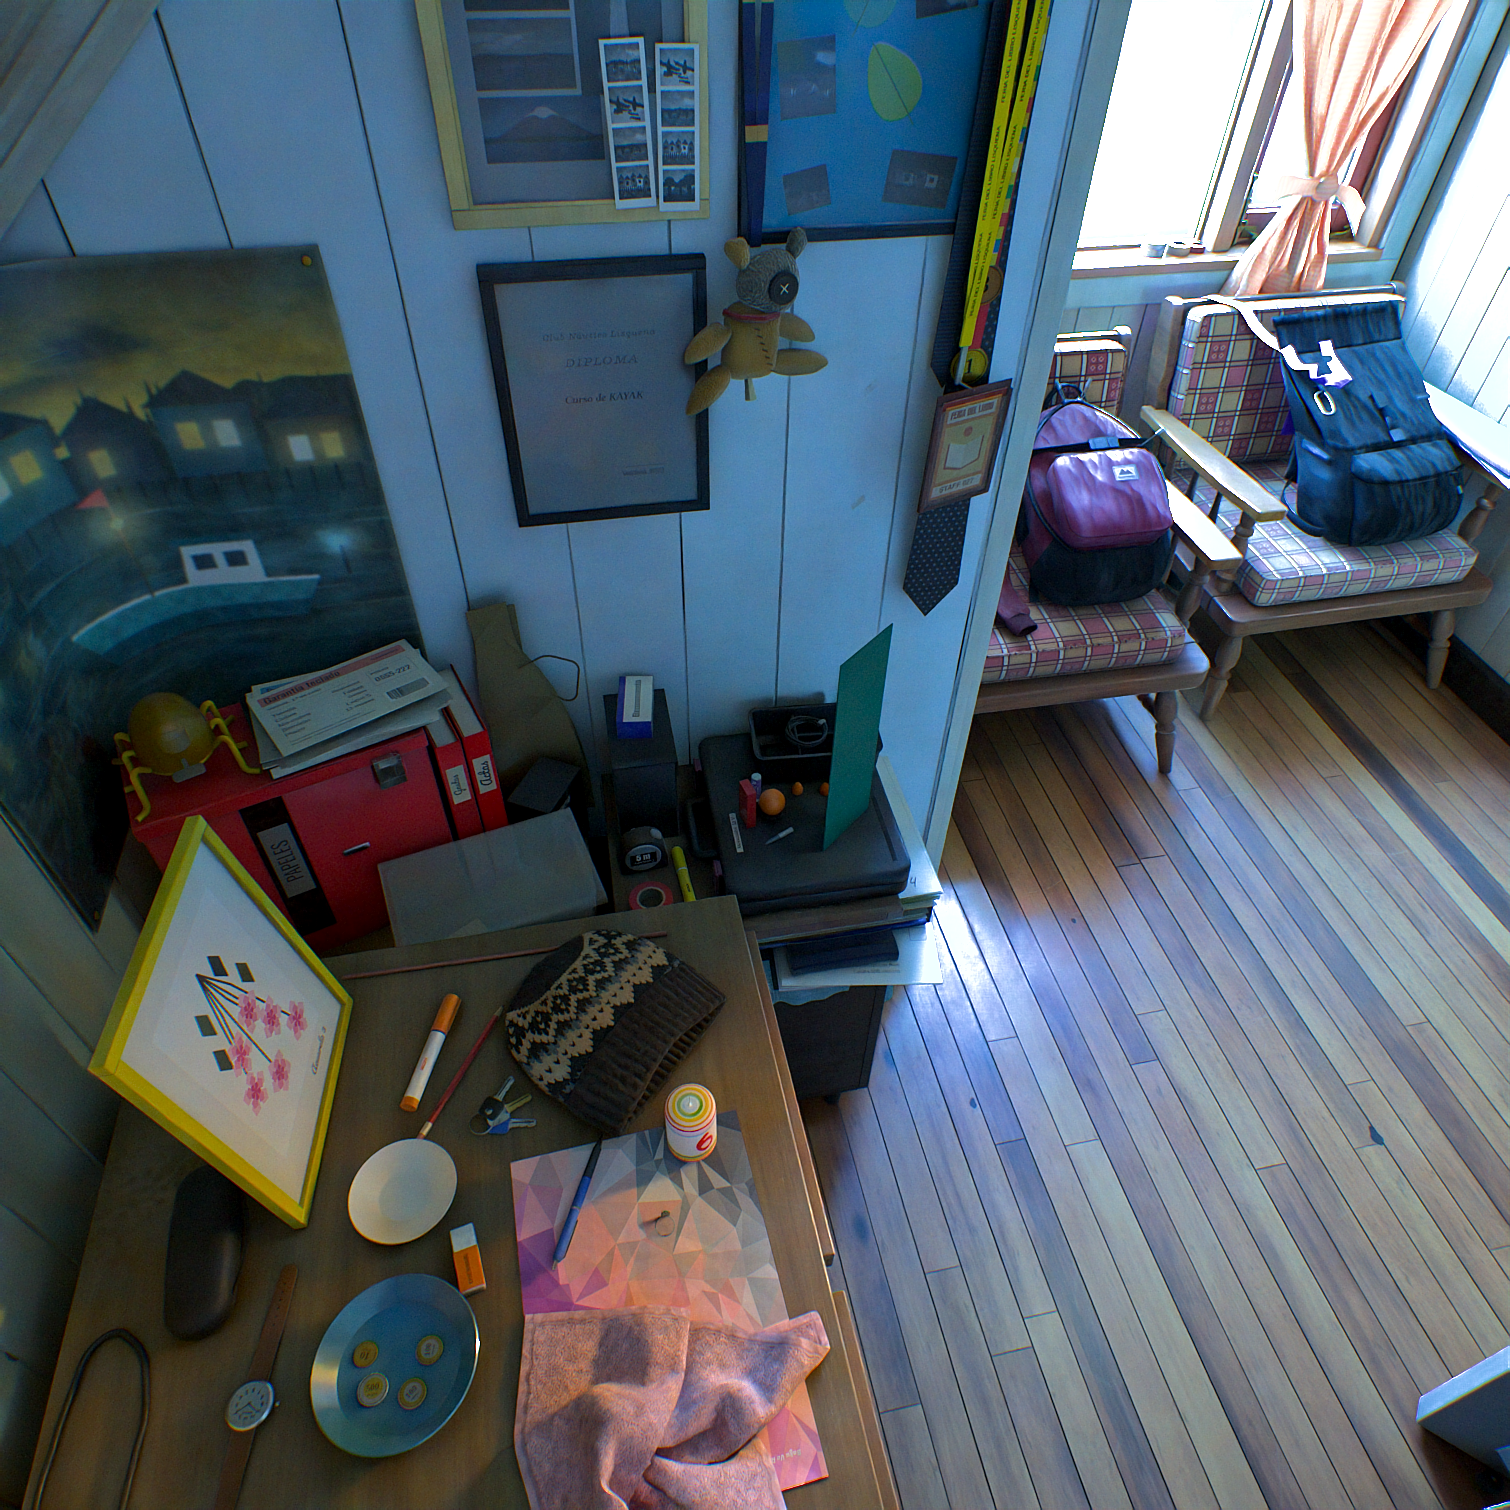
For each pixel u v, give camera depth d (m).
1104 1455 1.513
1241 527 2.404
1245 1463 1.510
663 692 1.566
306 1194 1.016
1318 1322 1.648
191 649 1.350
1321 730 2.647
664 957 1.200
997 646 2.213
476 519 1.328
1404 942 2.179
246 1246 0.970
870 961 1.546
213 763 1.256
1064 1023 2.024
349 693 1.295
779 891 1.442
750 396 1.213
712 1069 1.137
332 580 1.339
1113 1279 1.687
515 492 1.292
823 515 1.433
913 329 1.272
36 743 1.111
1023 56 1.062
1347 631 2.949
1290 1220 1.761
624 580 1.439
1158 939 2.172
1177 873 2.301
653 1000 1.144
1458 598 2.551
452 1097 1.107
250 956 1.005
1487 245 2.516
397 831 1.388
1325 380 2.449
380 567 1.339
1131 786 2.491
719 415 1.298
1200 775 2.522
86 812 1.196
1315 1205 1.780
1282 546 2.507
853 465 1.387
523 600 1.428
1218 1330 1.636
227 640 1.367
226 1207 0.984
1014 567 2.415
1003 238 1.184
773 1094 1.117
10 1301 0.949
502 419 1.223
